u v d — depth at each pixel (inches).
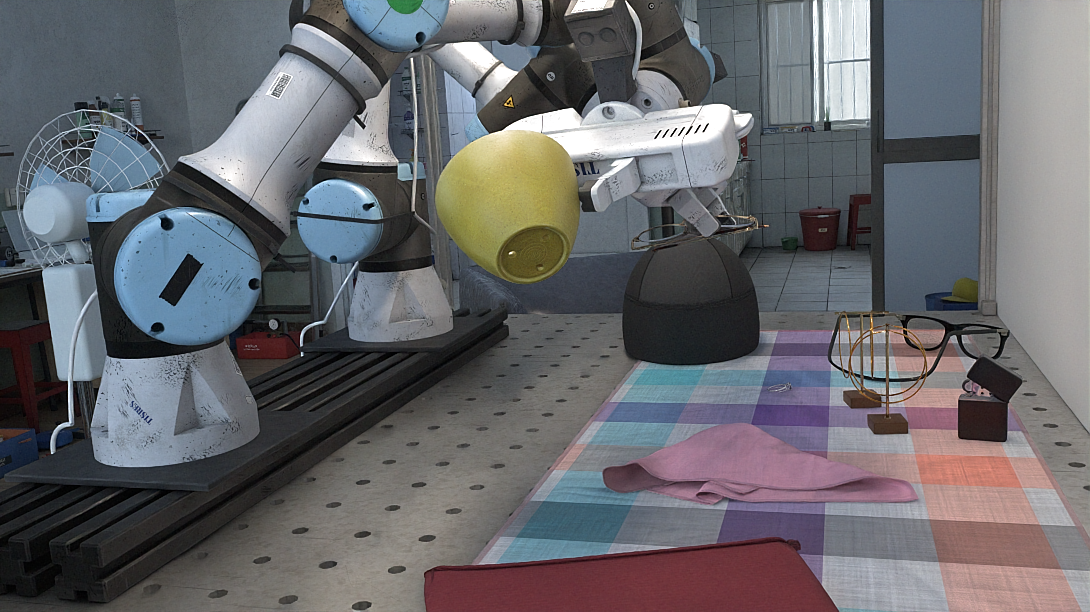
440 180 26.22
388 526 28.69
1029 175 42.77
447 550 26.76
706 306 44.67
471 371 47.00
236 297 25.77
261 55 222.62
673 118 28.51
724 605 21.64
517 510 29.17
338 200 40.56
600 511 28.70
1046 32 38.92
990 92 51.05
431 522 28.79
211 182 25.76
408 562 26.16
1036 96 41.05
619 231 202.82
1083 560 23.78
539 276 26.00
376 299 46.07
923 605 22.10
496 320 52.70
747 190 338.45
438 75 307.68
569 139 29.17
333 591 24.73
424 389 43.57
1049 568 23.48
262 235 25.88
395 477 32.84
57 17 192.44
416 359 42.99
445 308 47.44
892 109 186.48
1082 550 24.30
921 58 183.49
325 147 27.81
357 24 27.22
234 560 26.98
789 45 342.22
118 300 25.10
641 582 22.92
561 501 29.66
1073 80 34.48
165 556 26.88
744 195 328.19
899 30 183.66
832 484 29.07
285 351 214.89
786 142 343.00
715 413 37.62
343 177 40.71
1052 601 21.92
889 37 184.35
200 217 25.12
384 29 27.08
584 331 54.67
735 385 41.41
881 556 24.66
